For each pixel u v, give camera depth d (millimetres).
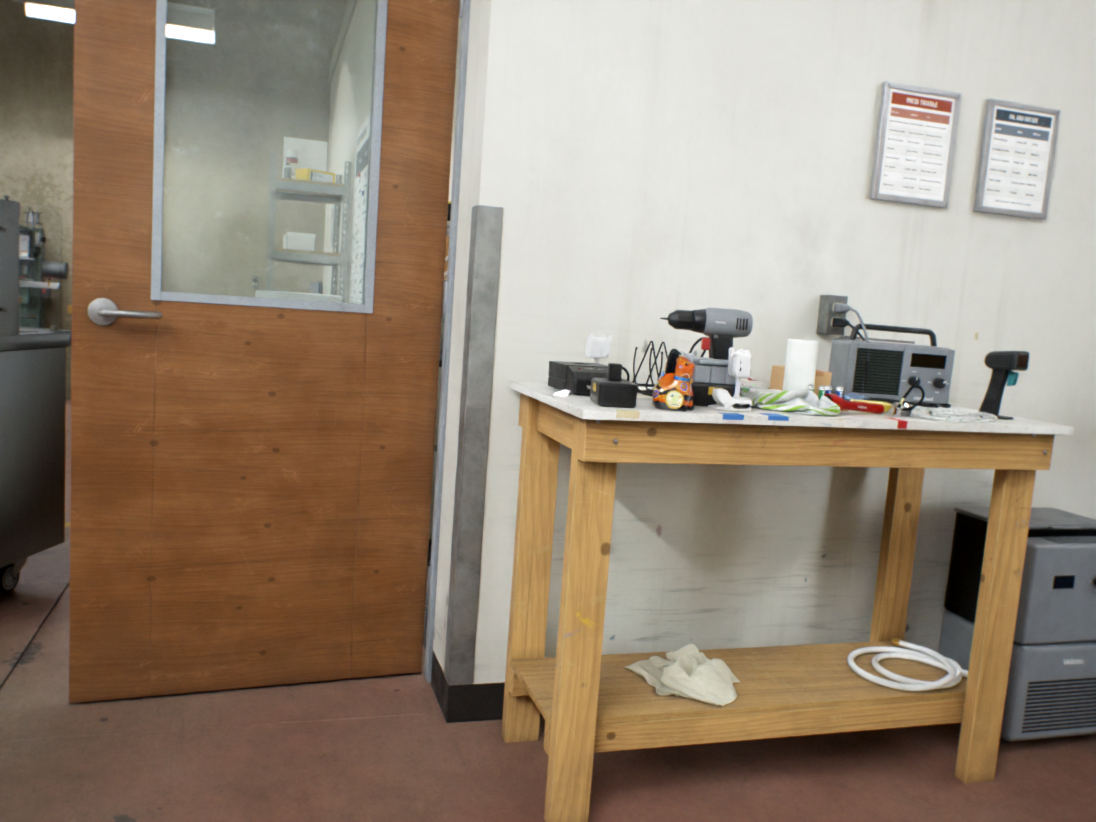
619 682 2162
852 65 2452
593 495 1853
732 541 2544
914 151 2527
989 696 2228
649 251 2356
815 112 2439
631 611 2482
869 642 2557
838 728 2158
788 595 2622
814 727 2137
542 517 2230
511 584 2371
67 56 7408
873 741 2438
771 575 2596
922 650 2452
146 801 1920
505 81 2191
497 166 2213
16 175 7418
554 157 2251
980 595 2216
